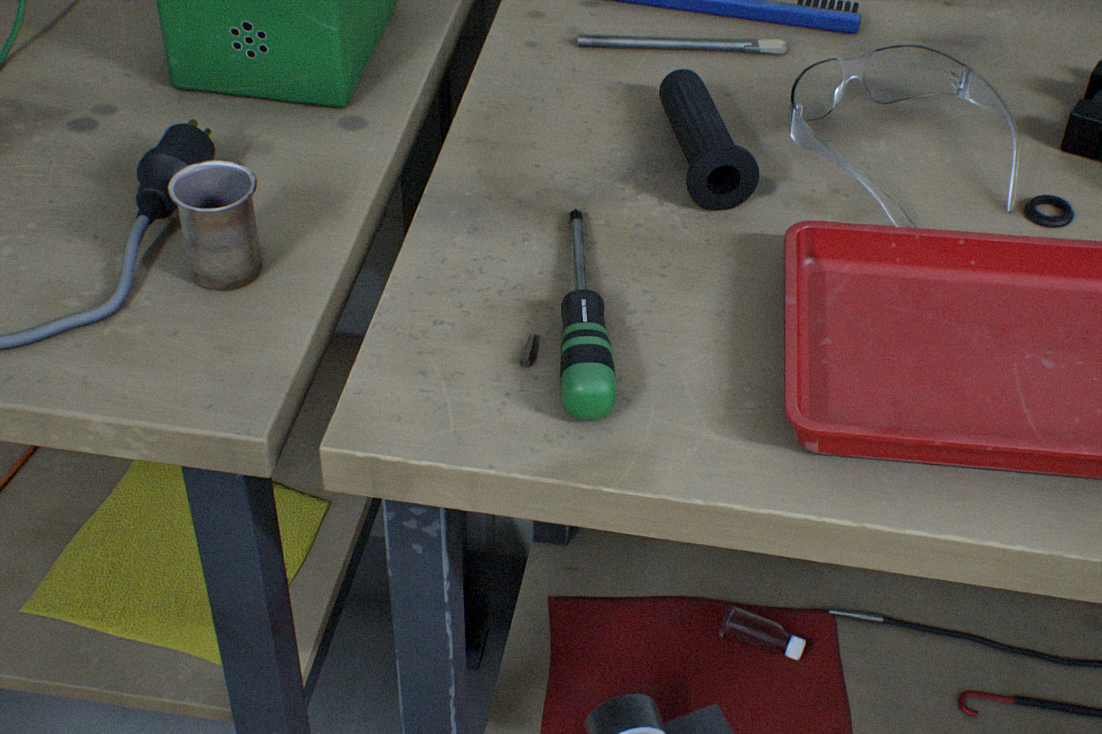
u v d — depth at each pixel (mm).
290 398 914
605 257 1003
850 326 952
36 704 1821
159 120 1107
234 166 959
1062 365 930
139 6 1220
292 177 1060
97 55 1167
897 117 1126
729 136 1049
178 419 888
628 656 1610
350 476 884
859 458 875
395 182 1099
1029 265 982
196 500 969
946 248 981
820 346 939
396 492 886
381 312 959
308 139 1093
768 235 1022
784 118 1123
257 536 988
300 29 1079
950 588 1685
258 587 1017
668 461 870
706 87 1151
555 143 1095
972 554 838
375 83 1147
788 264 953
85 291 969
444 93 1360
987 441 844
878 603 1668
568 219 1031
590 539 1726
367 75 1155
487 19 1365
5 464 1479
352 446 875
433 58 1174
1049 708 1571
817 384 914
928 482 862
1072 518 845
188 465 902
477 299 970
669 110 1090
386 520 966
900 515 844
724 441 882
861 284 982
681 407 902
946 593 1680
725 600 1667
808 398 905
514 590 1879
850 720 1558
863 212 1042
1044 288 982
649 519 864
